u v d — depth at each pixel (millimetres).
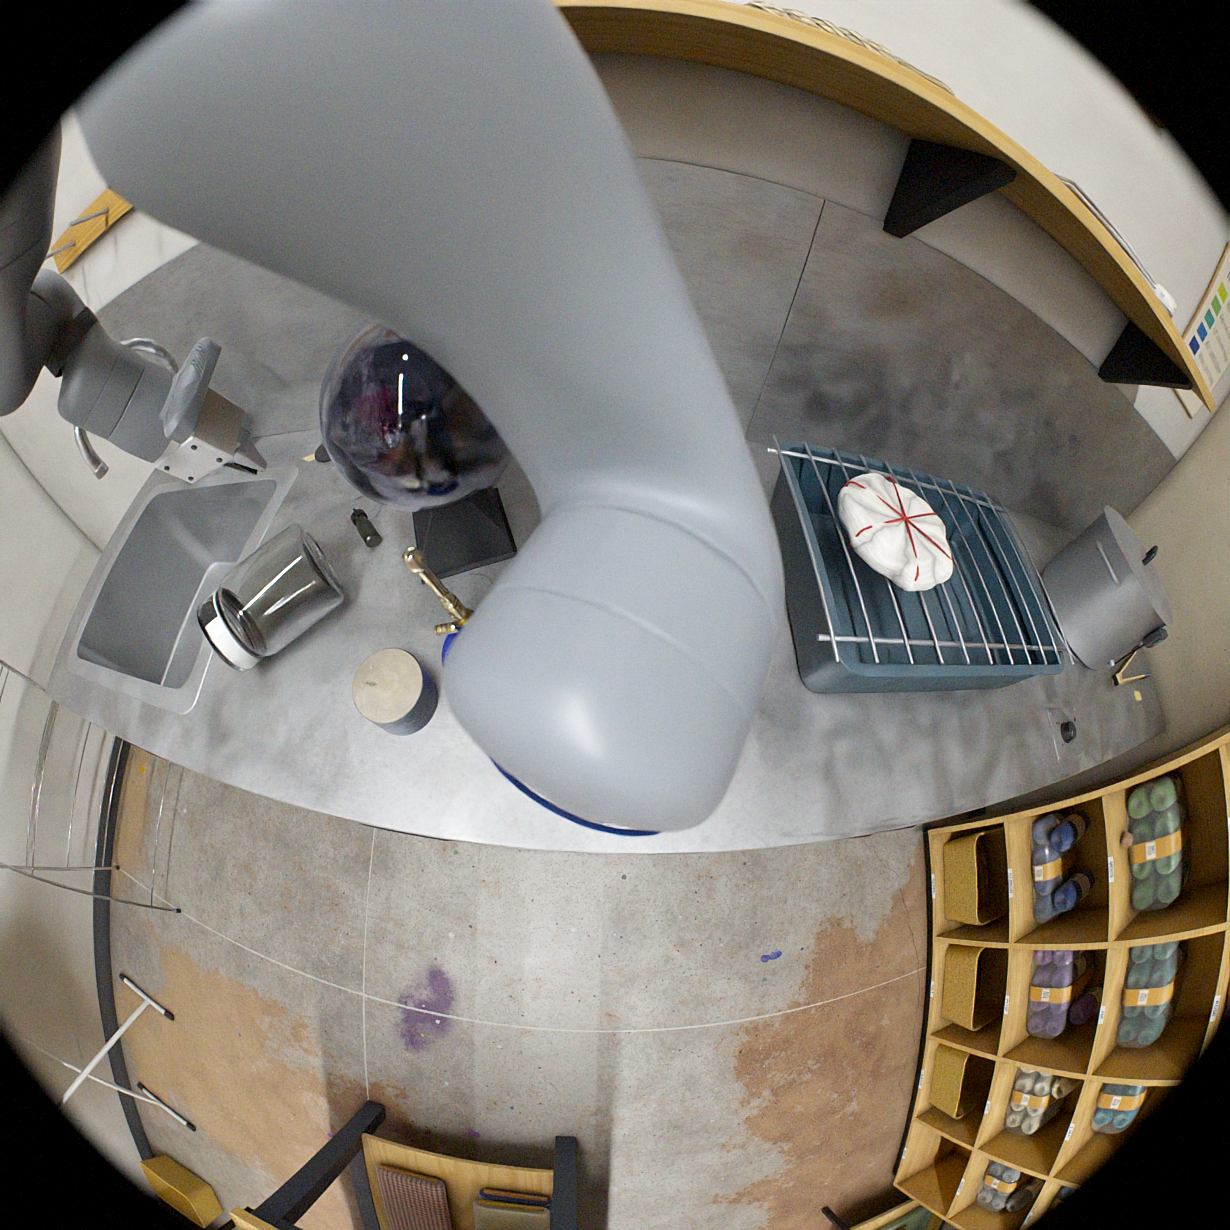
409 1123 583
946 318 392
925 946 939
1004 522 478
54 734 601
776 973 939
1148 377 228
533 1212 327
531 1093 713
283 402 553
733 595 102
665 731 84
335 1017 746
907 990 861
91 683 339
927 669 340
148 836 865
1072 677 476
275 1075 553
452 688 97
